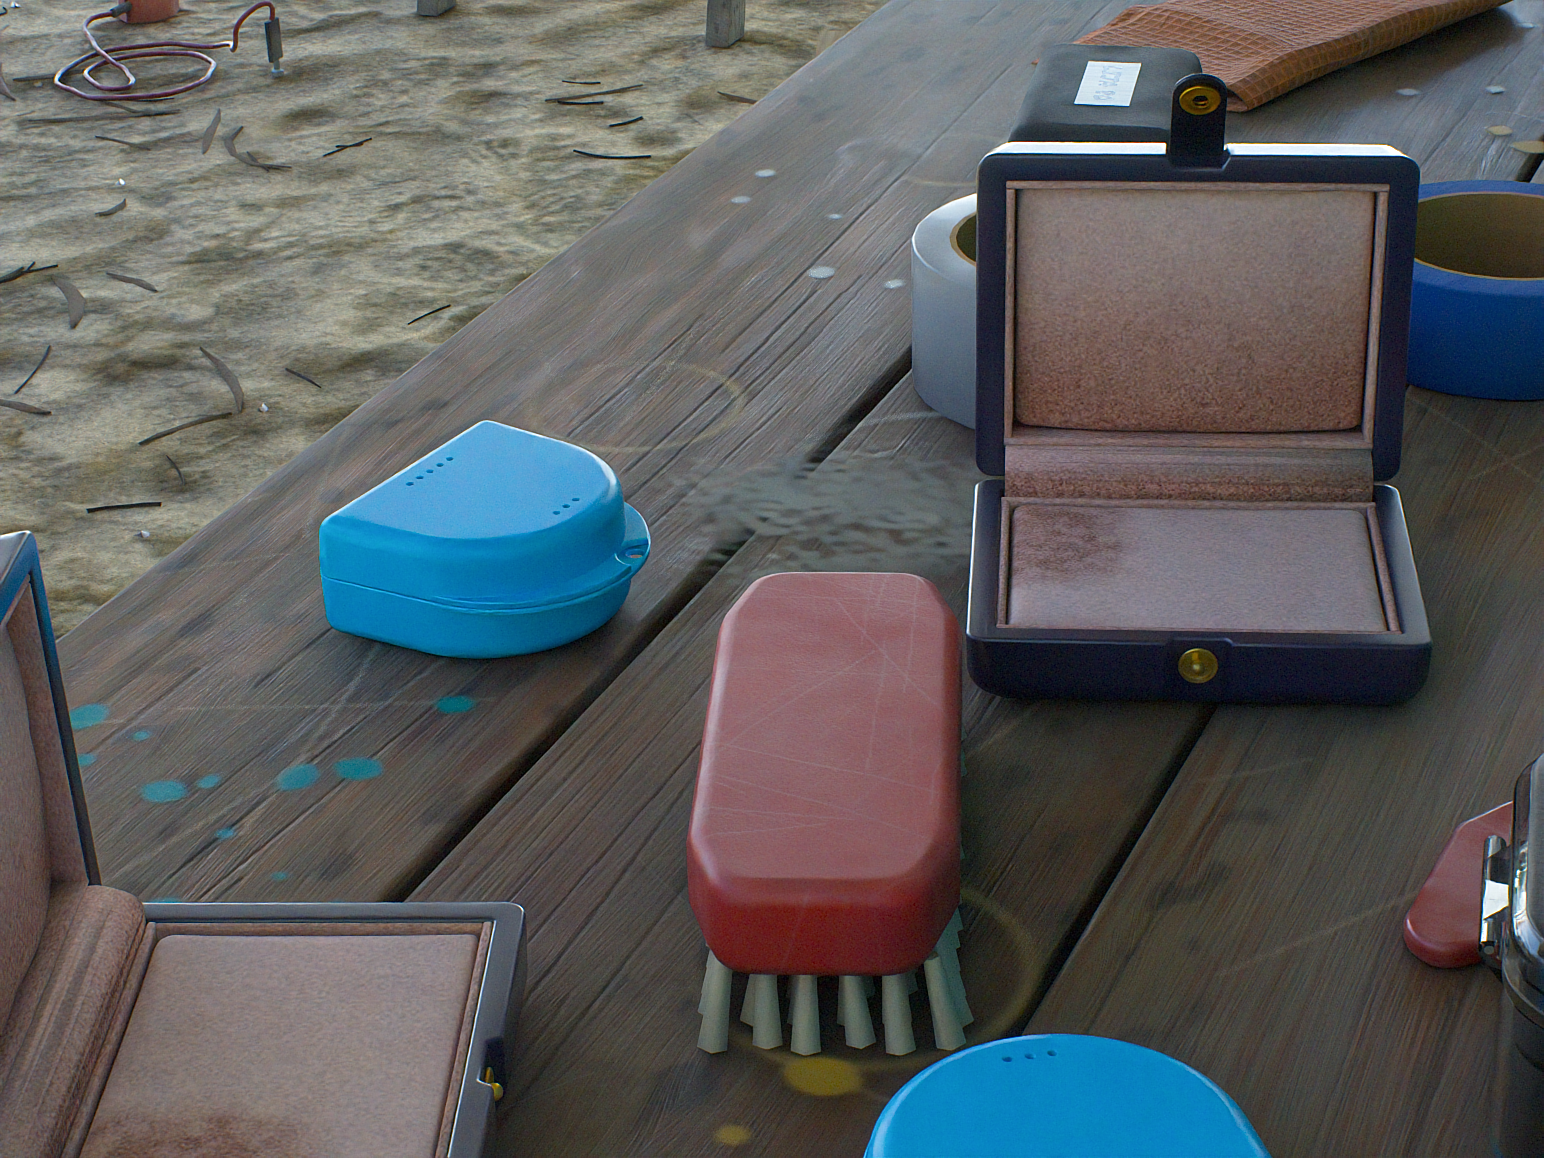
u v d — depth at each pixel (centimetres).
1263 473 86.3
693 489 92.9
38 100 400.0
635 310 105.5
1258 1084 66.2
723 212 113.7
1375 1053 67.1
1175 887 73.1
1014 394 88.0
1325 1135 64.6
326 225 356.0
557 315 105.3
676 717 80.9
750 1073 67.1
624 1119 65.8
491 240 349.8
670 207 114.3
